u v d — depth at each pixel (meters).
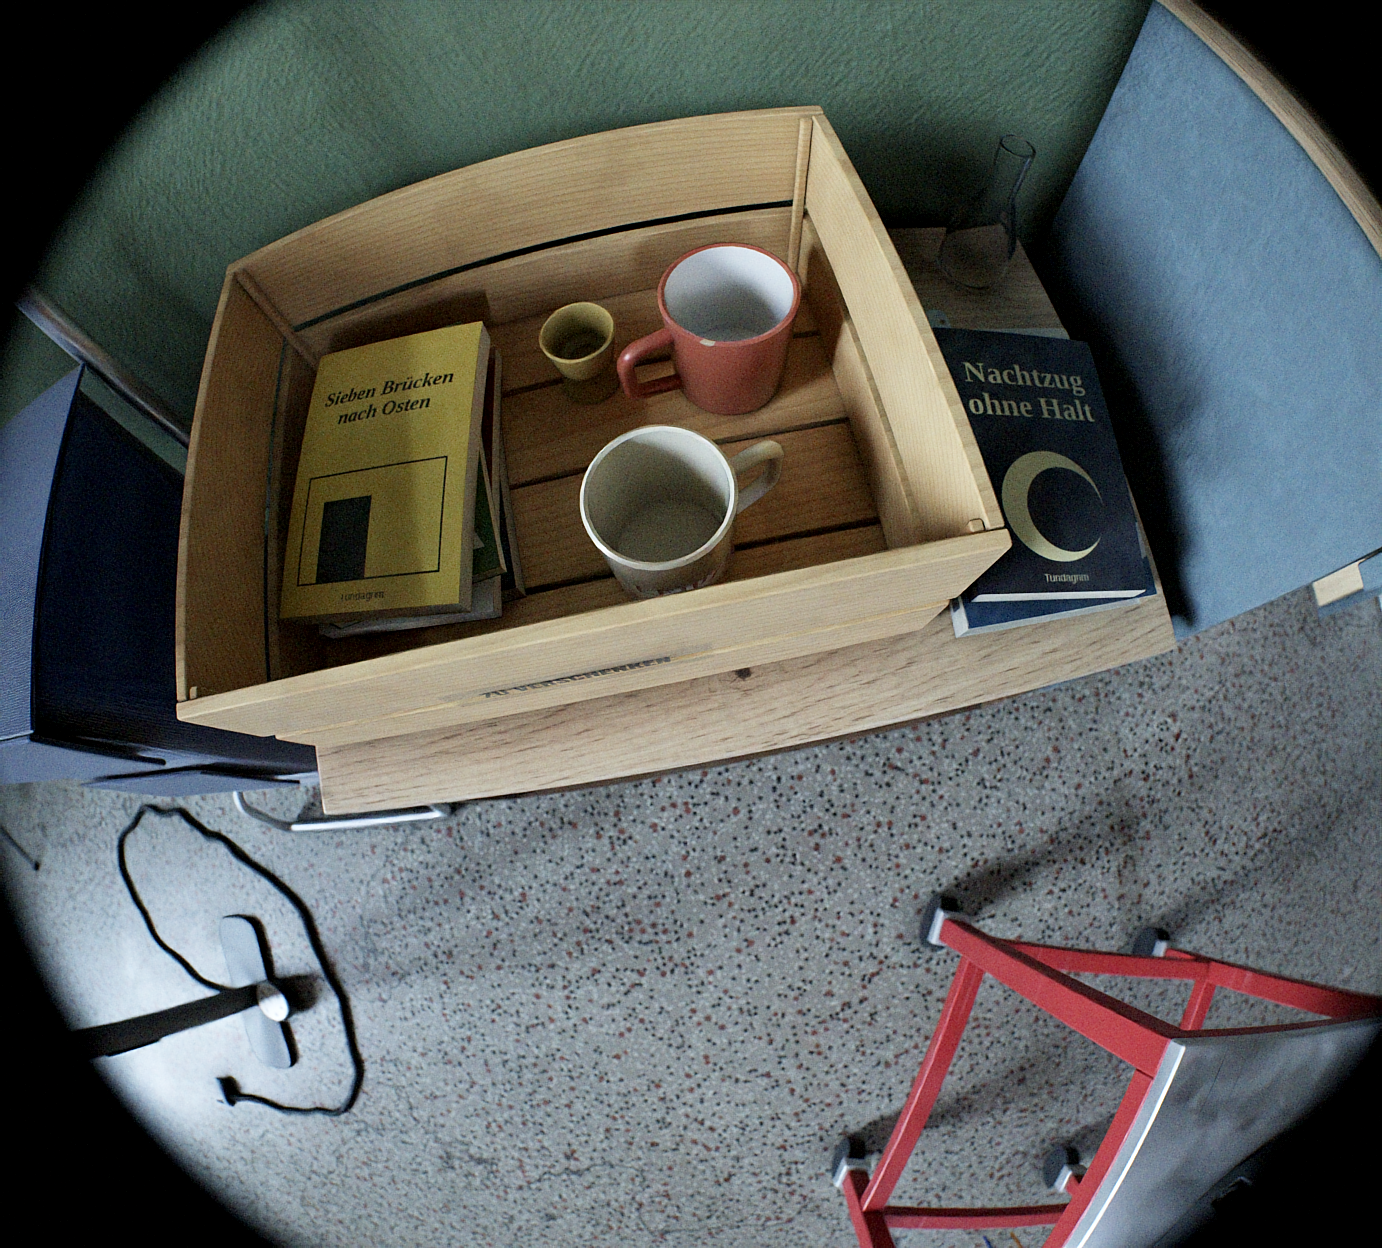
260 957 0.795
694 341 0.387
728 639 0.344
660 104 0.381
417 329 0.472
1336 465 0.286
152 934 0.795
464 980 0.813
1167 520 0.489
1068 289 0.543
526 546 0.456
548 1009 0.806
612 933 0.832
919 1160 0.740
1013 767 0.875
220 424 0.330
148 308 0.383
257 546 0.366
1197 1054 0.259
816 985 0.813
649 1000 0.810
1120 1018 0.335
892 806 0.867
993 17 0.311
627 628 0.283
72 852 0.827
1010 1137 0.742
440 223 0.377
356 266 0.386
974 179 0.486
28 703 0.212
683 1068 0.786
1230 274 0.331
